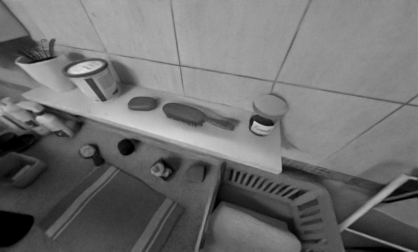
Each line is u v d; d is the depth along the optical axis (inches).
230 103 16.05
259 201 23.24
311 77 11.39
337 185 20.90
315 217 17.42
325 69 10.67
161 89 18.01
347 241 37.77
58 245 19.25
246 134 13.35
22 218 19.67
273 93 13.46
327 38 9.36
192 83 15.71
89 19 14.01
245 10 9.66
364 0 7.73
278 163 11.33
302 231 20.71
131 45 14.65
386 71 9.62
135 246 19.19
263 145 12.51
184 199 23.42
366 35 8.68
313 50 10.06
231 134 13.32
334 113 12.97
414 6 7.35
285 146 18.34
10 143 27.36
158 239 19.69
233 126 12.42
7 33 16.69
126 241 19.53
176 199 23.40
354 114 12.45
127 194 23.68
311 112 13.64
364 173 17.32
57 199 23.13
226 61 12.67
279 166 11.15
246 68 12.55
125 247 19.10
